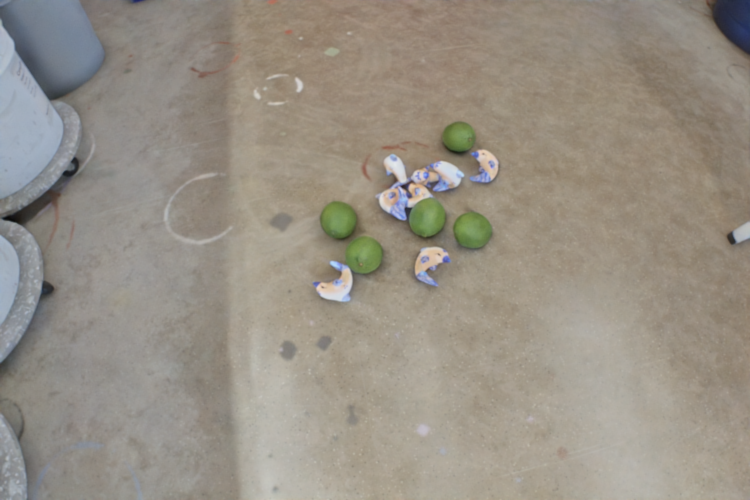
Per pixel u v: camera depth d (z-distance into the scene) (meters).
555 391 0.646
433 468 0.601
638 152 0.871
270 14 1.149
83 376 0.674
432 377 0.665
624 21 1.114
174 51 1.089
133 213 0.832
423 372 0.669
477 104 0.944
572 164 0.857
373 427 0.632
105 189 0.866
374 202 0.823
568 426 0.620
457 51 1.038
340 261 0.766
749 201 0.806
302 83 0.994
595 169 0.850
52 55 0.931
